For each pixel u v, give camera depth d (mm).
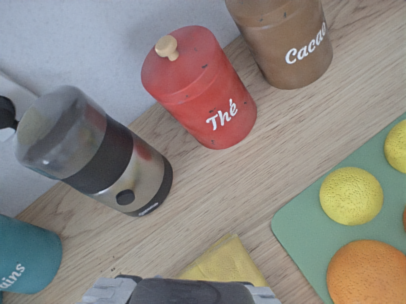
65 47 438
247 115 427
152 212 463
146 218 463
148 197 430
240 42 526
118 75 497
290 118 429
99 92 502
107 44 458
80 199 536
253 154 431
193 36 372
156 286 65
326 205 338
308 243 347
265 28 358
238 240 373
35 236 473
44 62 439
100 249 476
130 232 465
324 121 406
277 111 442
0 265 424
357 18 448
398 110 372
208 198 433
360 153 363
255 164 423
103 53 465
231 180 429
